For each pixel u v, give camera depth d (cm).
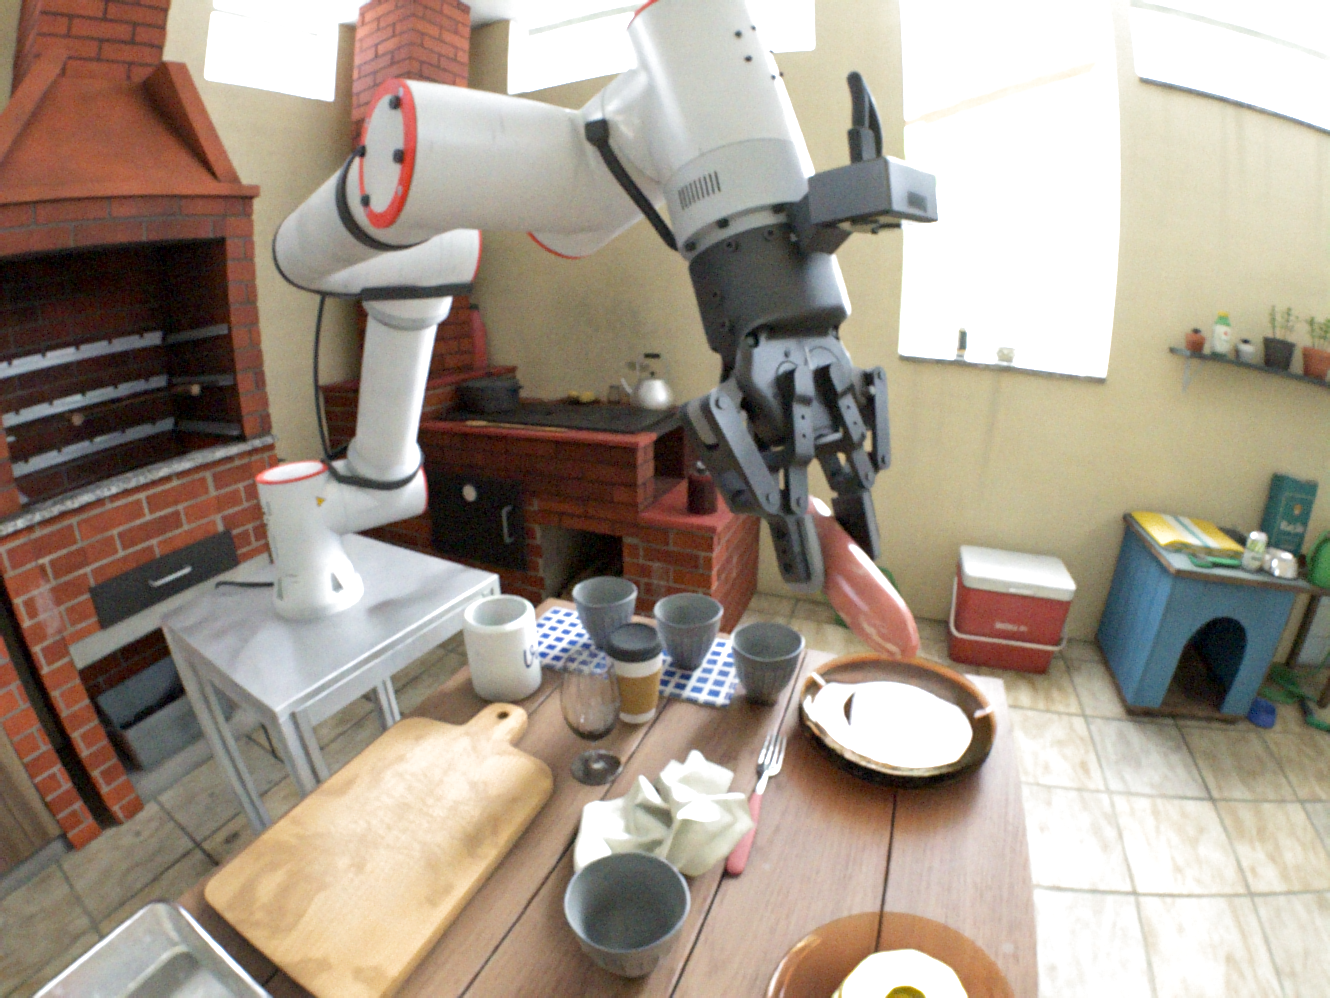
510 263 256.0
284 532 75.7
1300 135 116.2
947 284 427.5
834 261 26.7
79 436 129.7
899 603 25.4
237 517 148.4
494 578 94.7
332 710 66.9
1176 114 138.2
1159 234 156.6
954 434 209.4
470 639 65.5
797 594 254.3
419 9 174.8
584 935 35.8
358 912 37.4
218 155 120.0
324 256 40.9
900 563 232.7
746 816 47.4
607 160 28.8
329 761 150.4
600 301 246.0
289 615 78.5
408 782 52.1
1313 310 135.8
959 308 429.8
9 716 82.3
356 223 32.4
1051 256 388.1
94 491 103.8
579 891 36.9
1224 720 149.4
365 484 81.4
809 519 27.5
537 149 27.6
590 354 255.6
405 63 181.0
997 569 193.3
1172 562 144.7
